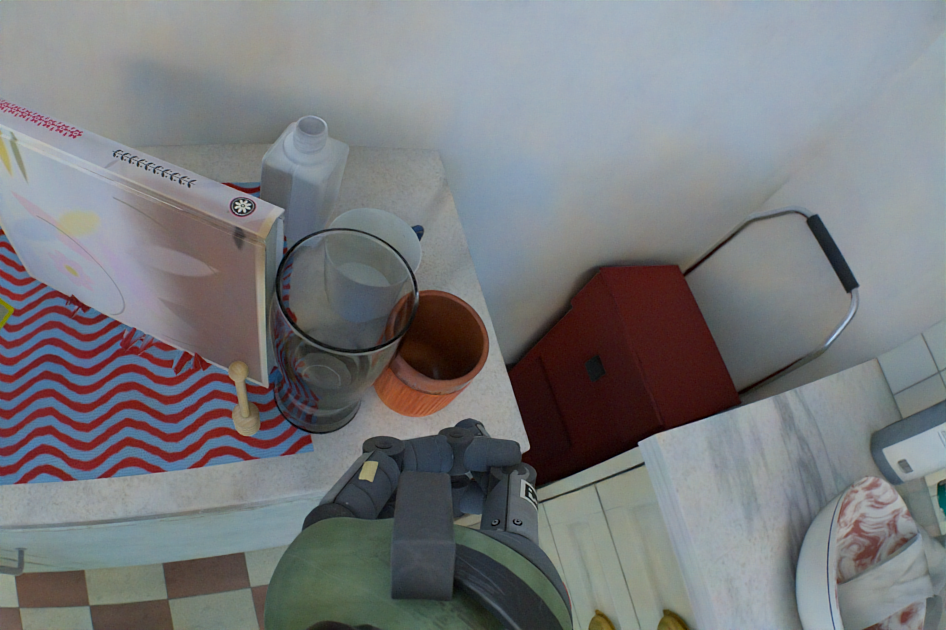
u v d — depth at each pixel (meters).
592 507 0.617
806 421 0.564
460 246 0.519
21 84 0.304
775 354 0.941
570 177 0.703
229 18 0.350
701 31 0.495
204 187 0.214
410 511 0.113
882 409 0.665
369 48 0.427
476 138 0.582
